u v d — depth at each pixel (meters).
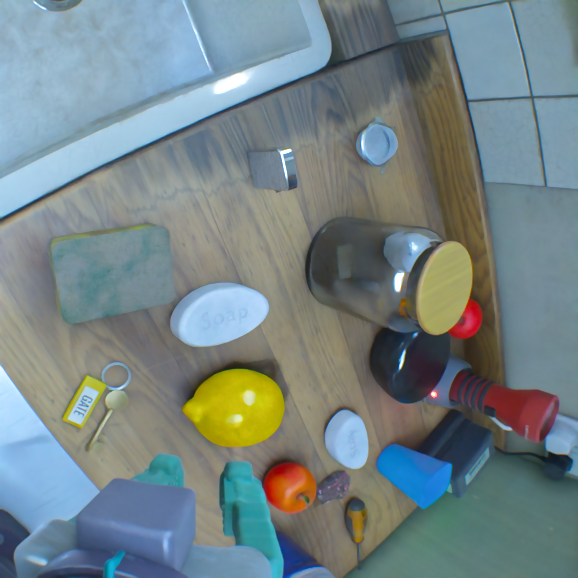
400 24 0.527
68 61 0.545
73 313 0.331
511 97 0.457
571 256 0.485
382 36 0.520
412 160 0.568
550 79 0.404
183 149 0.400
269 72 0.452
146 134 0.392
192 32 0.634
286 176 0.394
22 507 0.509
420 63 0.520
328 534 0.583
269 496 0.464
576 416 0.569
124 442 0.398
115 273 0.347
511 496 0.649
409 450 0.597
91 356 0.374
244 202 0.440
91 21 0.553
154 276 0.365
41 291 0.345
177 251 0.408
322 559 0.587
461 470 0.604
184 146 0.400
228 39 0.594
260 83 0.448
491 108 0.483
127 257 0.351
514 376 0.655
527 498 0.628
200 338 0.398
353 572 0.637
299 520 0.543
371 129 0.485
